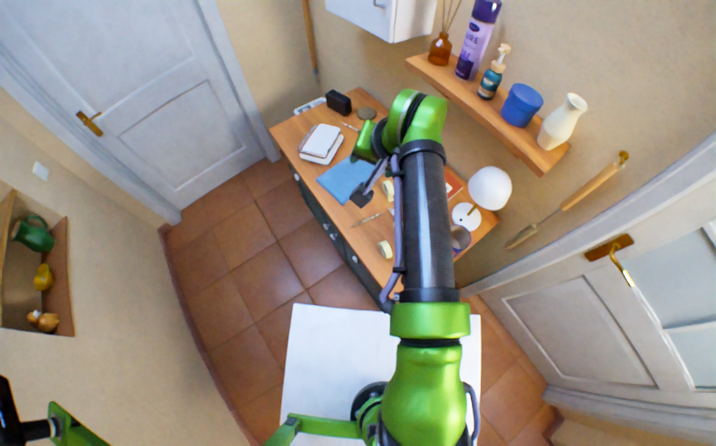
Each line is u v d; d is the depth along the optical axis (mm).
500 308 1331
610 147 394
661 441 424
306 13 1056
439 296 159
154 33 777
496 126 489
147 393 696
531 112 446
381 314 672
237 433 1019
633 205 391
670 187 298
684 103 219
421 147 208
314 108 1063
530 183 655
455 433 132
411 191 201
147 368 786
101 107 826
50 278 550
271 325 1405
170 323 1148
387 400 154
